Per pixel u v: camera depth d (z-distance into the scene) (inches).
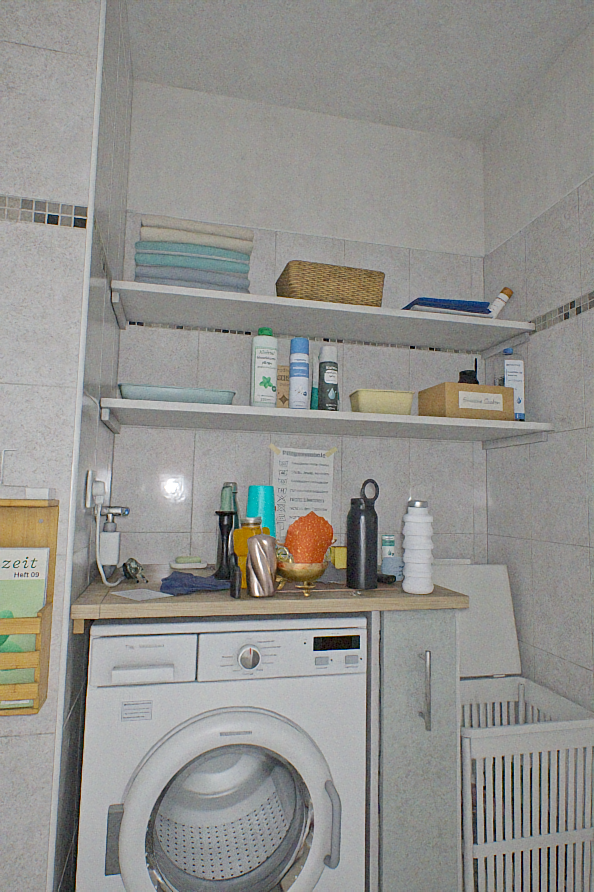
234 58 70.38
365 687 49.16
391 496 76.71
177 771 43.51
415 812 48.46
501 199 80.36
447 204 83.55
